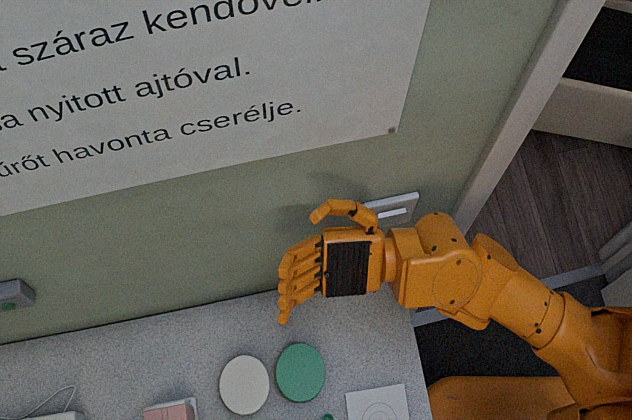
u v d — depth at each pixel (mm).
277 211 786
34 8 388
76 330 1043
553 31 537
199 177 661
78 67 453
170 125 554
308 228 861
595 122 1994
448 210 928
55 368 1009
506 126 686
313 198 776
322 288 764
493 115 686
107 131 537
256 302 1059
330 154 683
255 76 520
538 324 772
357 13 476
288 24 470
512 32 548
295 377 965
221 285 994
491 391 1497
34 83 454
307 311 1055
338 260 744
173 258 847
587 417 795
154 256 825
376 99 596
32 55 427
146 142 569
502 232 2061
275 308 1056
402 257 721
